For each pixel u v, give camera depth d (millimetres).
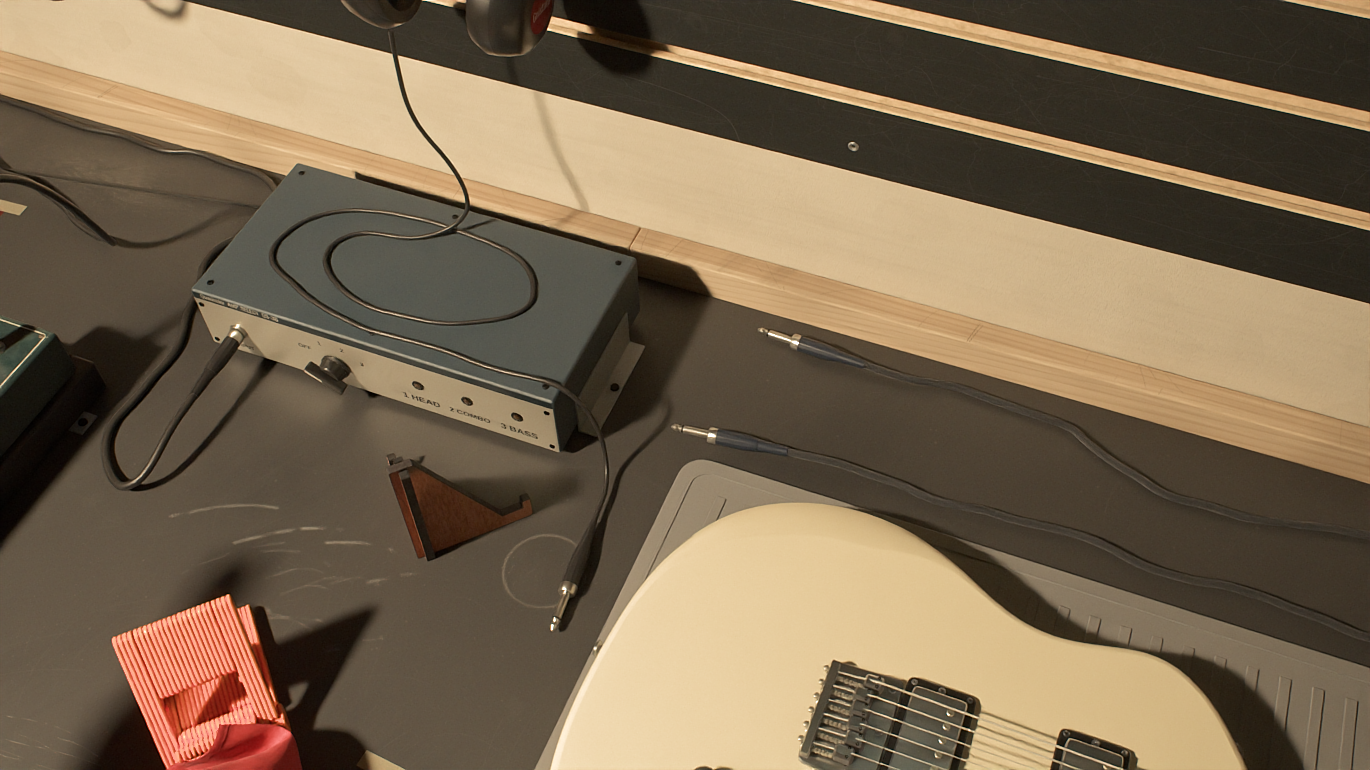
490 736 913
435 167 1220
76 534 1015
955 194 990
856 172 1009
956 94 922
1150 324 1041
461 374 1015
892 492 1034
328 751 907
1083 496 1031
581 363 1032
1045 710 871
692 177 1106
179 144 1289
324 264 1080
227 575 992
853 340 1129
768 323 1141
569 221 1176
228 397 1095
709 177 1099
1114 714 868
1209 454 1055
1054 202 961
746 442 1050
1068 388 1085
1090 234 996
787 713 871
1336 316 968
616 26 989
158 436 1071
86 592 984
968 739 859
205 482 1043
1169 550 1001
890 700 872
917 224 1053
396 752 906
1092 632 953
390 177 1212
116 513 1026
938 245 1061
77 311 1154
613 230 1169
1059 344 1086
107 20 1236
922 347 1113
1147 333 1049
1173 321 1030
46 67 1312
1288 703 920
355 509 1027
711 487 1033
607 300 1060
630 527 1016
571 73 1042
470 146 1180
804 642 902
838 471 1047
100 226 1218
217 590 984
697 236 1158
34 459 1045
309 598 980
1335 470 1043
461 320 1047
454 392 1037
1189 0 807
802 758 849
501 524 1015
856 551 946
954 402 1088
